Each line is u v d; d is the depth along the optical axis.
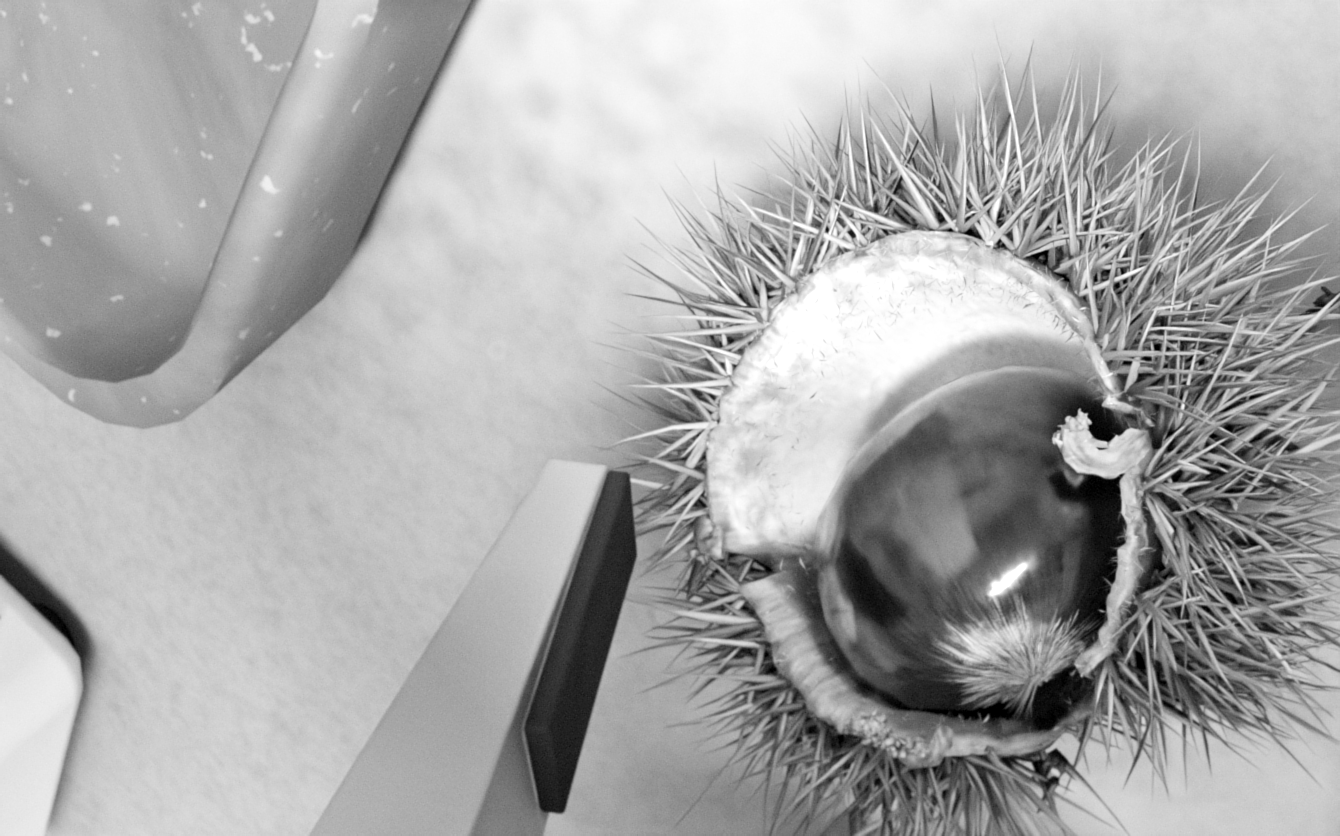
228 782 0.204
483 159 0.170
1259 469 0.122
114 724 0.207
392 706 0.108
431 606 0.186
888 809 0.129
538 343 0.174
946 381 0.149
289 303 0.156
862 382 0.149
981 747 0.128
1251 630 0.124
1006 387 0.135
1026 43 0.156
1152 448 0.127
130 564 0.196
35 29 0.171
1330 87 0.153
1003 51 0.157
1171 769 0.173
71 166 0.172
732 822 0.186
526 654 0.116
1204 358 0.133
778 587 0.142
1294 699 0.168
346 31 0.136
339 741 0.196
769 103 0.162
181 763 0.205
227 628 0.195
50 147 0.172
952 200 0.137
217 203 0.171
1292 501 0.128
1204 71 0.154
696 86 0.163
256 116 0.167
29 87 0.173
